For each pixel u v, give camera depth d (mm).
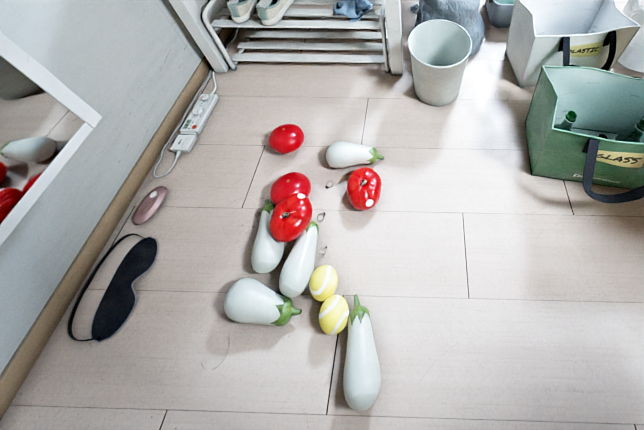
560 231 920
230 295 766
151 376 722
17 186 609
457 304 808
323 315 748
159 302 812
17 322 713
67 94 691
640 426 670
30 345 729
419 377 720
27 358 723
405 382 715
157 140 1073
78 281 830
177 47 1171
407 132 1136
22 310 722
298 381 716
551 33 1387
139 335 769
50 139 662
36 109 638
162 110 1106
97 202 887
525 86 1267
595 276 847
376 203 943
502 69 1334
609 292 824
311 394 702
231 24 1185
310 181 1019
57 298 782
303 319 789
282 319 757
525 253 883
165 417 680
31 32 733
